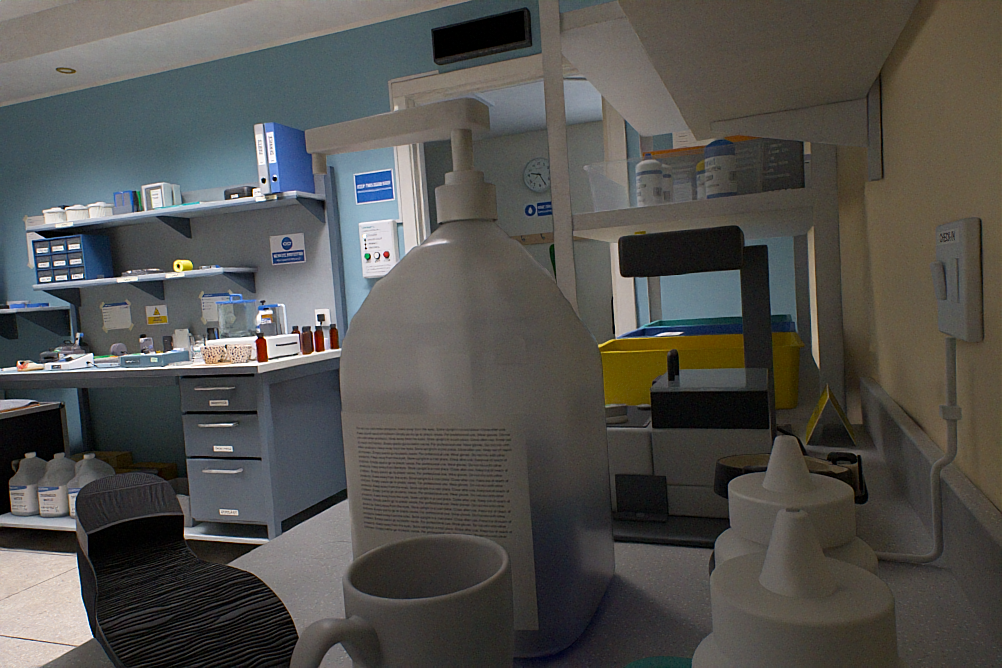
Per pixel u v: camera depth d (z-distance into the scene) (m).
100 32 3.368
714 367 1.202
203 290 3.772
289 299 3.574
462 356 0.433
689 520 0.659
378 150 3.357
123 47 3.482
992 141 0.450
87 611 0.498
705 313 2.869
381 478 0.461
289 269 3.558
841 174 1.352
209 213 3.637
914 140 0.681
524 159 6.132
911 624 0.460
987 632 0.446
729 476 0.385
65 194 4.126
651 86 1.572
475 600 0.317
